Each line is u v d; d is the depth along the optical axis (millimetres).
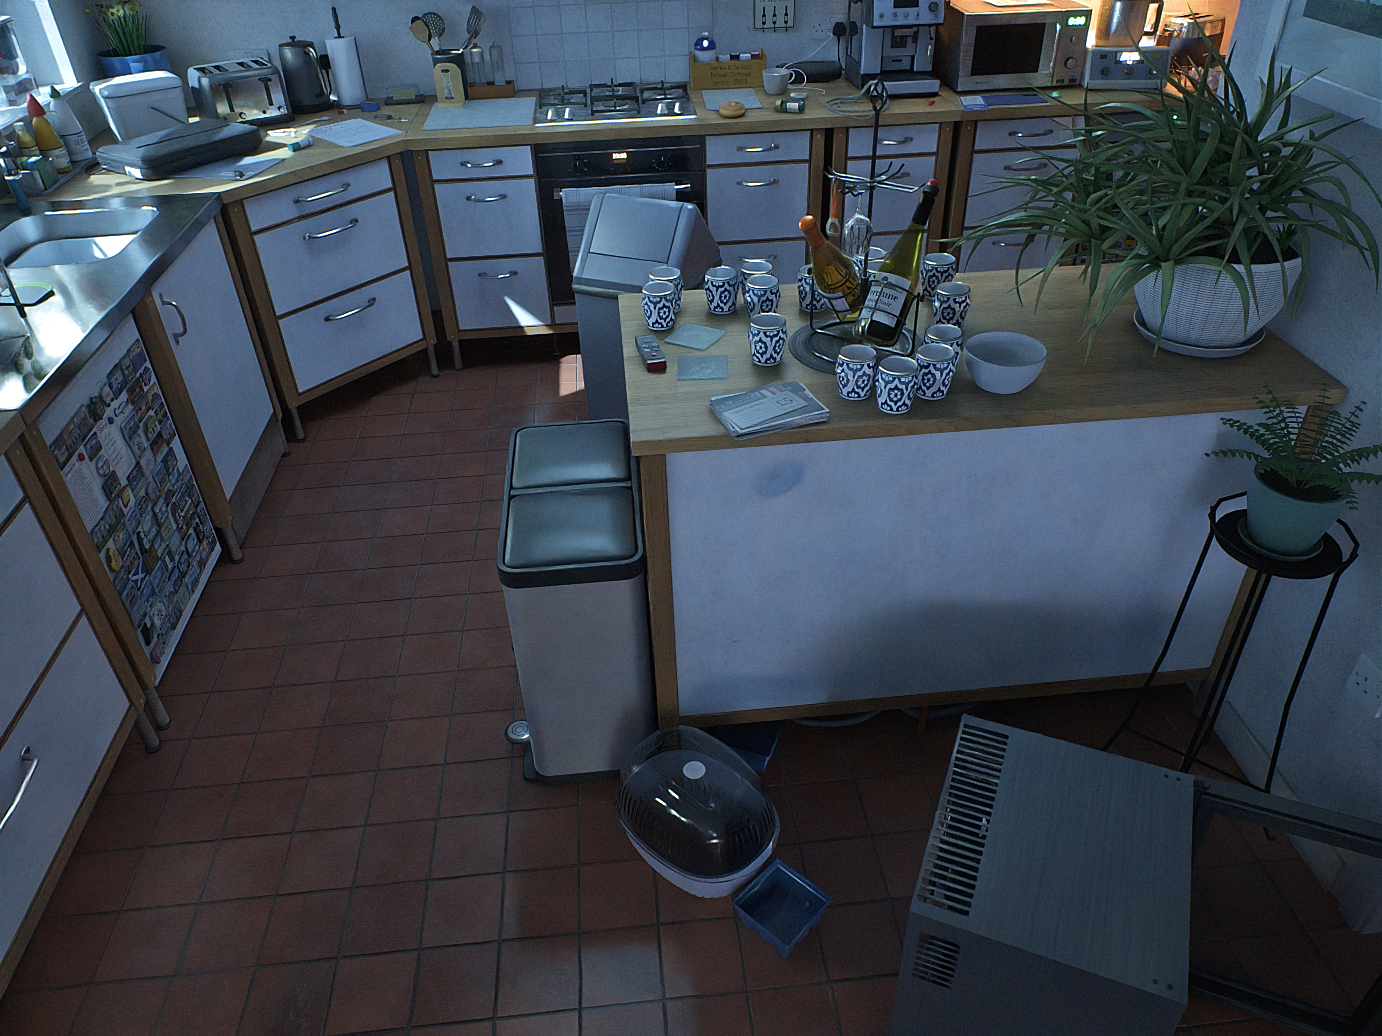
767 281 2142
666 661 2087
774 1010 1839
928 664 2181
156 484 2531
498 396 3792
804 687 2184
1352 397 1842
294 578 2918
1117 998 1335
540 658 2048
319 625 2746
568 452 2233
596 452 2232
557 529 1996
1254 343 1947
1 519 1858
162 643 2489
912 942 1444
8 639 1850
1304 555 1759
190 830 2200
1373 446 1641
